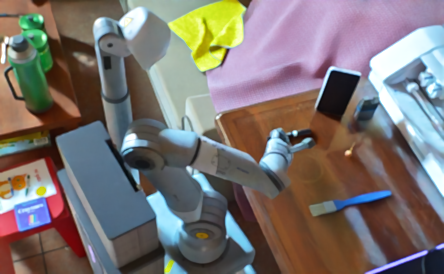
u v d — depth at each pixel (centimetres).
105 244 86.7
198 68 183.3
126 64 242.8
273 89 157.2
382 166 127.0
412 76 137.2
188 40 190.6
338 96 129.8
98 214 80.7
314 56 160.8
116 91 93.4
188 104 152.7
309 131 130.1
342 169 125.5
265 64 167.7
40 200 162.9
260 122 132.1
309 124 133.0
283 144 115.0
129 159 96.7
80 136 89.2
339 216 117.7
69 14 259.9
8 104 171.1
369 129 133.7
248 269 162.0
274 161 103.0
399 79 136.2
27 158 194.0
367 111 132.3
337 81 125.6
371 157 128.4
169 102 174.5
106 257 89.3
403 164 127.9
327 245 113.1
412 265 111.6
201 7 203.2
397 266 111.1
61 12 260.3
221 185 176.0
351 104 138.3
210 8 203.2
